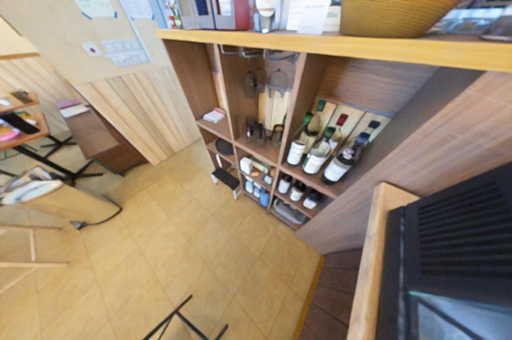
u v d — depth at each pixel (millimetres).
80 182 1737
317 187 642
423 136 306
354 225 653
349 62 493
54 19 888
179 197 1576
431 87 358
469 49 208
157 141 1789
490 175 186
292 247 1220
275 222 1371
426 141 308
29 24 835
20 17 806
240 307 969
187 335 885
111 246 1240
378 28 263
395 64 430
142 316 944
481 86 224
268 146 834
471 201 190
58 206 1056
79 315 950
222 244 1242
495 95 221
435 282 177
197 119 1067
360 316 232
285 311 954
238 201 1534
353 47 283
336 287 722
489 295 134
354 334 224
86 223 1326
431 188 359
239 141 871
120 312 958
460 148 282
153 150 1804
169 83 1581
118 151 1611
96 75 1132
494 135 246
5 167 1930
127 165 1760
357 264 670
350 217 634
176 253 1198
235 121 790
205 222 1378
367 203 521
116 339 877
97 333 895
